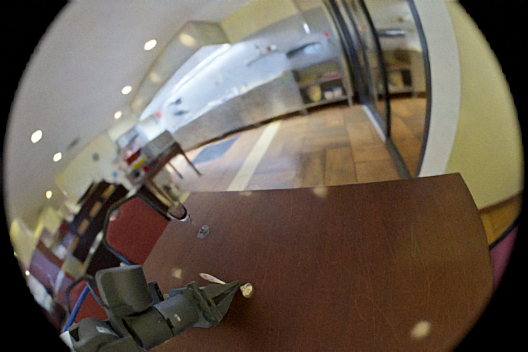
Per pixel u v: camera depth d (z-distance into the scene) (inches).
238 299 8.68
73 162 93.13
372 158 48.87
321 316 5.90
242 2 67.01
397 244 6.75
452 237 4.13
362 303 5.39
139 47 56.92
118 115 140.22
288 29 83.35
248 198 17.22
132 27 34.28
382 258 6.75
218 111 129.65
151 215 27.72
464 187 5.02
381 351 2.32
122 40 37.69
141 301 3.80
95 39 20.10
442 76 8.09
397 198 8.96
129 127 171.24
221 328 6.98
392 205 8.85
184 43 76.85
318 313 6.13
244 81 129.03
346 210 10.75
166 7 36.67
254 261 10.87
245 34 94.59
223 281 10.31
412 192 8.43
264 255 10.97
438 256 4.23
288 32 85.31
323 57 73.04
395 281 5.21
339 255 8.47
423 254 5.11
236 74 125.58
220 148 132.15
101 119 102.40
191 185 101.08
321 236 10.18
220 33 91.16
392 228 7.71
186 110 169.18
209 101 156.85
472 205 3.74
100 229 47.34
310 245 10.04
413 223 6.92
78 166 100.37
